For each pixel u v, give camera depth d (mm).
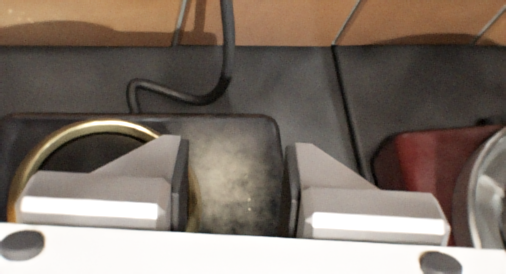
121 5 362
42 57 388
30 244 98
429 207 119
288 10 391
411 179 354
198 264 100
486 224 347
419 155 359
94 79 390
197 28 395
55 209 112
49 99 378
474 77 458
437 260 102
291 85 420
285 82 420
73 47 395
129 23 378
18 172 282
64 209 112
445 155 363
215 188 308
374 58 445
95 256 100
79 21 369
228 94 407
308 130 410
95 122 294
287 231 135
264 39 415
